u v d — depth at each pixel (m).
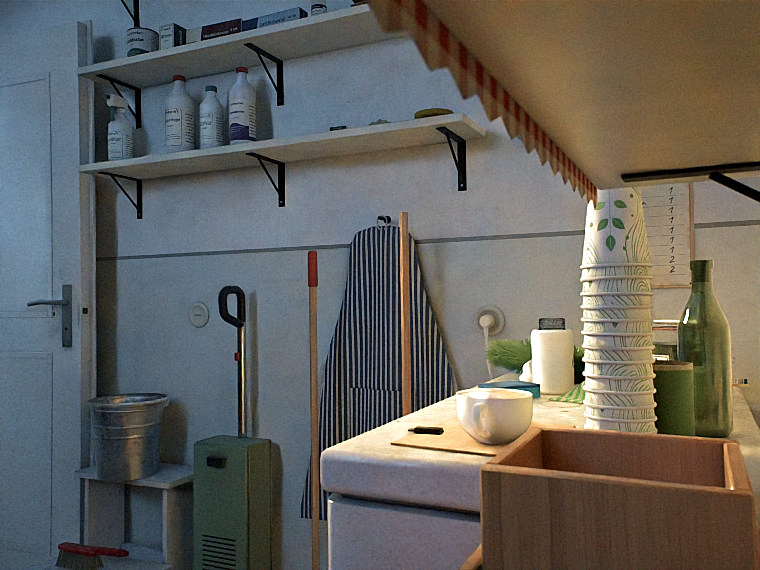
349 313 1.939
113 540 2.273
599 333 0.761
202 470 1.995
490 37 0.273
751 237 1.539
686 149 0.490
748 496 0.419
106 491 2.250
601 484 0.455
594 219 0.776
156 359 2.311
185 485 2.116
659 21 0.262
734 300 1.552
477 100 1.825
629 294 0.749
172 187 2.292
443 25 0.264
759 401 1.528
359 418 1.917
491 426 0.837
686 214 1.593
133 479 2.056
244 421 2.063
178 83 2.138
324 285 2.025
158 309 2.310
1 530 2.370
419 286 1.852
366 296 1.925
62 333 2.266
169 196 2.297
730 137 0.456
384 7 0.213
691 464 0.582
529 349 1.511
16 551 2.339
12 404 2.361
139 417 2.052
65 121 2.281
